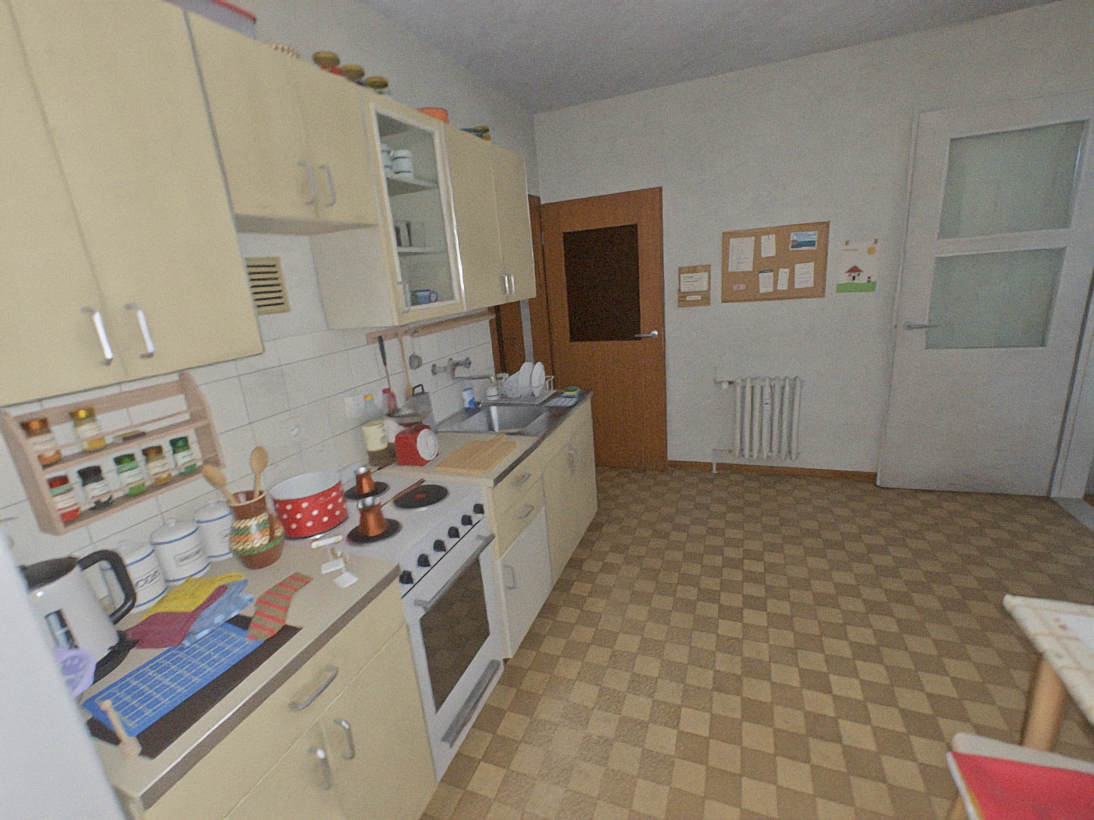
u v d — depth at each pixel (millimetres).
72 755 652
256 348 1179
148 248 961
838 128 2853
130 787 718
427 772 1393
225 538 1311
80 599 922
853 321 3094
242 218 1193
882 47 2686
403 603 1324
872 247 2952
